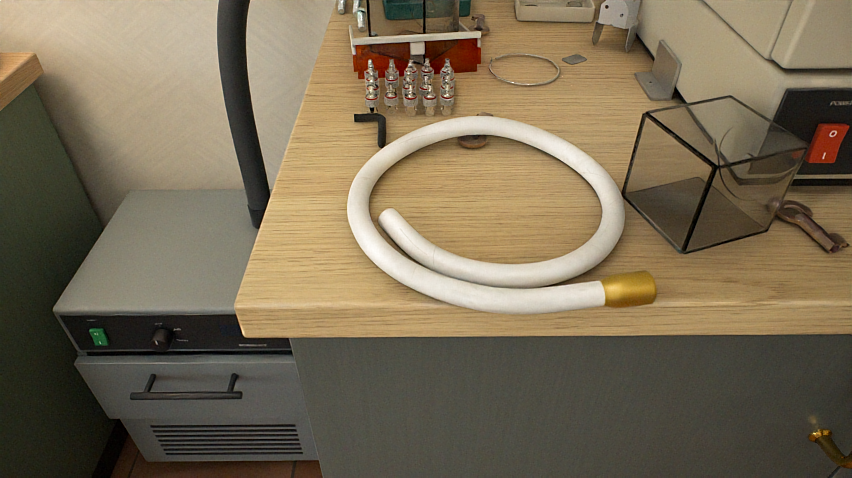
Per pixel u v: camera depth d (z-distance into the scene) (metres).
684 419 0.521
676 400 0.502
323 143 0.532
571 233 0.436
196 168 1.086
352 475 0.582
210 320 0.858
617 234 0.414
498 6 0.805
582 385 0.486
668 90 0.593
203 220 1.000
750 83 0.450
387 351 0.454
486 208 0.459
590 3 0.767
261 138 1.046
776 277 0.400
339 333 0.398
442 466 0.572
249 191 0.936
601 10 0.660
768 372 0.477
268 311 0.383
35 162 0.933
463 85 0.621
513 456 0.561
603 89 0.615
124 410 0.980
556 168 0.501
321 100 0.595
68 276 1.018
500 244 0.426
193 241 0.958
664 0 0.611
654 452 0.558
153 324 0.863
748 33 0.453
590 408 0.508
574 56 0.676
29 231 0.918
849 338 0.449
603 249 0.401
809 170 0.456
